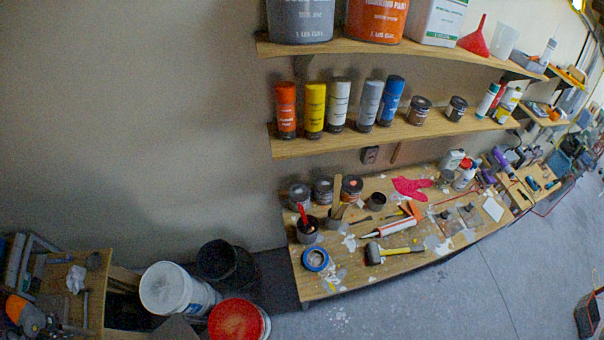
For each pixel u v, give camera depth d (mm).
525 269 1569
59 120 494
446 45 533
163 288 958
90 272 884
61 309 659
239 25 512
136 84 542
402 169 1269
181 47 510
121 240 1209
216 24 491
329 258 924
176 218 1156
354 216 1061
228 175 985
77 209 860
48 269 816
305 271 886
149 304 891
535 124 1228
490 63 538
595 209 1924
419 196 1134
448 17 455
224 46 548
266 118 792
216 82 630
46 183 652
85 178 735
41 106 415
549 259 1577
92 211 911
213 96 665
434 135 785
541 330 1097
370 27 440
